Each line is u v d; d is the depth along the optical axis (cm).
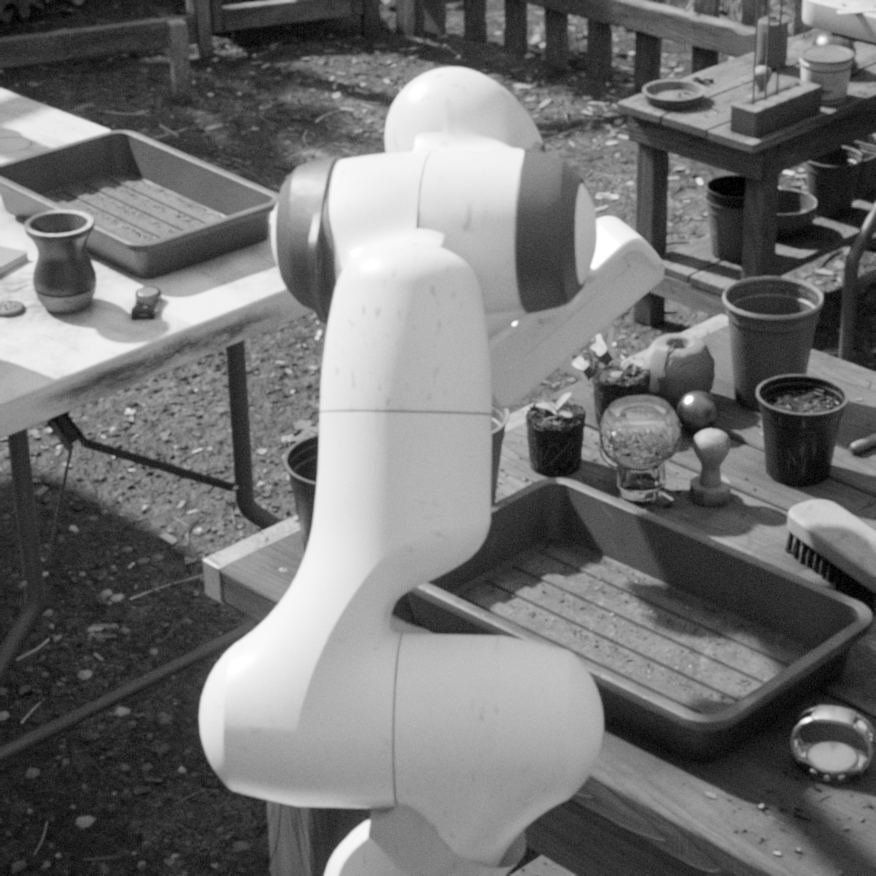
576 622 210.1
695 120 428.5
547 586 216.1
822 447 230.1
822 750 190.5
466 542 148.2
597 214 510.3
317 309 156.4
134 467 411.7
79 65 606.5
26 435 282.3
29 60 596.1
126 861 313.2
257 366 446.6
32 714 344.6
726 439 227.1
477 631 204.7
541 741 145.7
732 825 183.9
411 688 146.4
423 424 146.1
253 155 546.6
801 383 234.9
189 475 310.2
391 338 146.4
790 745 193.3
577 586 215.5
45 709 345.7
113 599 372.2
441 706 145.9
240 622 365.6
